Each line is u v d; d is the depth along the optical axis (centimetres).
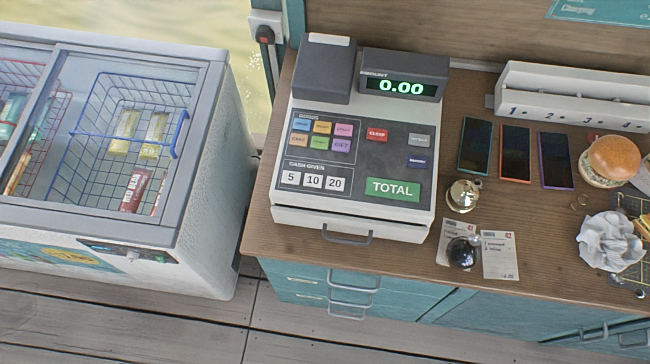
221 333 184.6
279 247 108.0
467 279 105.1
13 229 121.6
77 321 186.6
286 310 188.1
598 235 104.2
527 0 106.5
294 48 130.5
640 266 106.0
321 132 103.7
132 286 186.0
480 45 121.6
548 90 118.9
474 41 120.6
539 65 115.2
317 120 105.5
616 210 111.3
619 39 113.1
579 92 117.9
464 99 124.2
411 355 181.9
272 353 181.5
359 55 113.0
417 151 102.4
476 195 108.3
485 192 113.5
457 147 118.5
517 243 108.5
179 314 187.6
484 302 125.6
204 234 137.6
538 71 114.4
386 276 116.8
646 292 103.7
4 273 194.1
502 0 107.5
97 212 117.3
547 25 112.3
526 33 115.5
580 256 105.4
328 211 104.0
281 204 104.5
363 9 116.3
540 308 121.8
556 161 115.9
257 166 195.8
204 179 130.8
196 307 188.5
